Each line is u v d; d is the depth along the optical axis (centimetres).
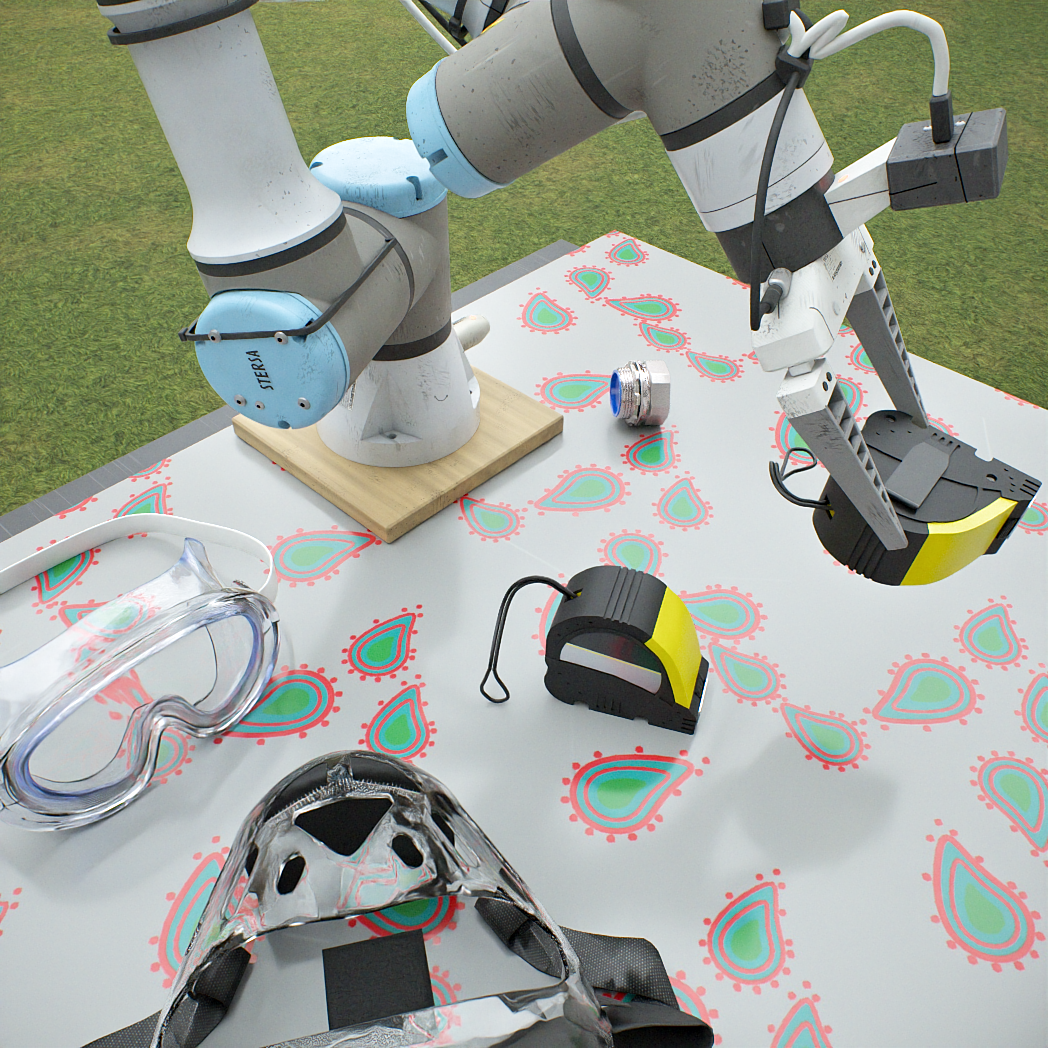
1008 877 54.5
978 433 83.6
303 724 61.1
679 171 46.3
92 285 238.4
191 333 59.7
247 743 60.1
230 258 55.4
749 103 42.9
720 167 44.3
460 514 75.3
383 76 343.9
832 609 68.8
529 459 80.2
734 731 61.3
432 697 62.8
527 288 99.9
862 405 86.2
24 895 52.9
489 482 78.0
